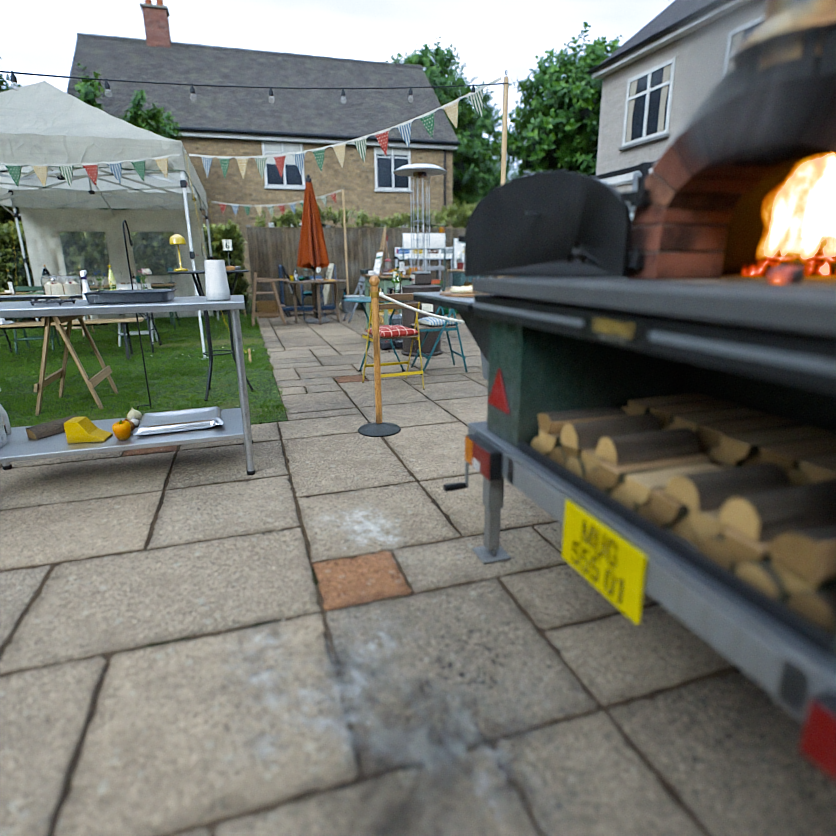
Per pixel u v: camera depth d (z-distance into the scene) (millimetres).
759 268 1519
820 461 1112
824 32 958
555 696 1354
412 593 1787
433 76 22089
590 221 1413
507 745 1220
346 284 12358
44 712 1327
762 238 1703
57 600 1770
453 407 4037
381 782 1137
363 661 1481
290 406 4123
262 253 11652
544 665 1458
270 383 4909
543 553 2013
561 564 1944
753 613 866
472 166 20842
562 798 1098
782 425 1352
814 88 933
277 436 3414
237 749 1219
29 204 9055
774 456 1170
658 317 973
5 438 2619
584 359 1617
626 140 11807
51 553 2059
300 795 1116
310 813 1075
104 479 2765
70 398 4358
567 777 1143
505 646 1532
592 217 1407
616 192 1363
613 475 1249
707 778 1136
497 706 1326
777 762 1170
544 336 1556
